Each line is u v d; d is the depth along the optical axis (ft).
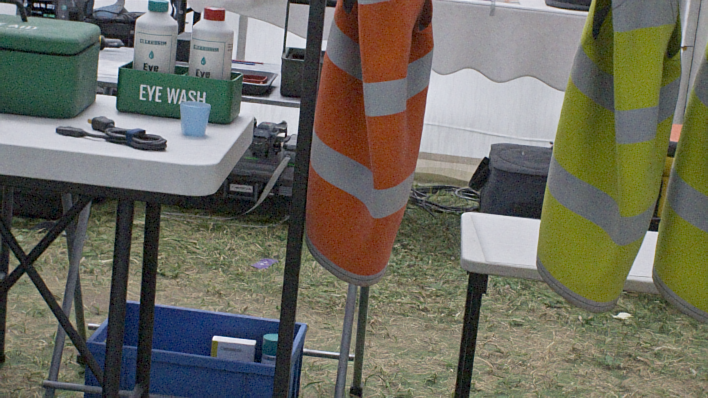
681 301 8.145
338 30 7.801
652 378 12.146
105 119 7.422
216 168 7.012
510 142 18.171
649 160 7.711
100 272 13.448
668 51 7.827
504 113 18.102
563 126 7.930
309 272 14.123
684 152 7.919
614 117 7.942
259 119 18.322
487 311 13.383
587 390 11.709
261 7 15.576
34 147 6.949
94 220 15.005
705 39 17.764
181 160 6.969
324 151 8.021
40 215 14.757
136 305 10.849
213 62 7.909
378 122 7.690
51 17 16.428
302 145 8.234
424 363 11.940
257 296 13.224
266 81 9.703
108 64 9.893
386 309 13.235
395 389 11.164
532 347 12.611
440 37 15.501
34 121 7.502
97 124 7.413
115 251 7.380
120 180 6.952
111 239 14.346
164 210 15.843
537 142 18.149
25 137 7.114
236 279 13.662
